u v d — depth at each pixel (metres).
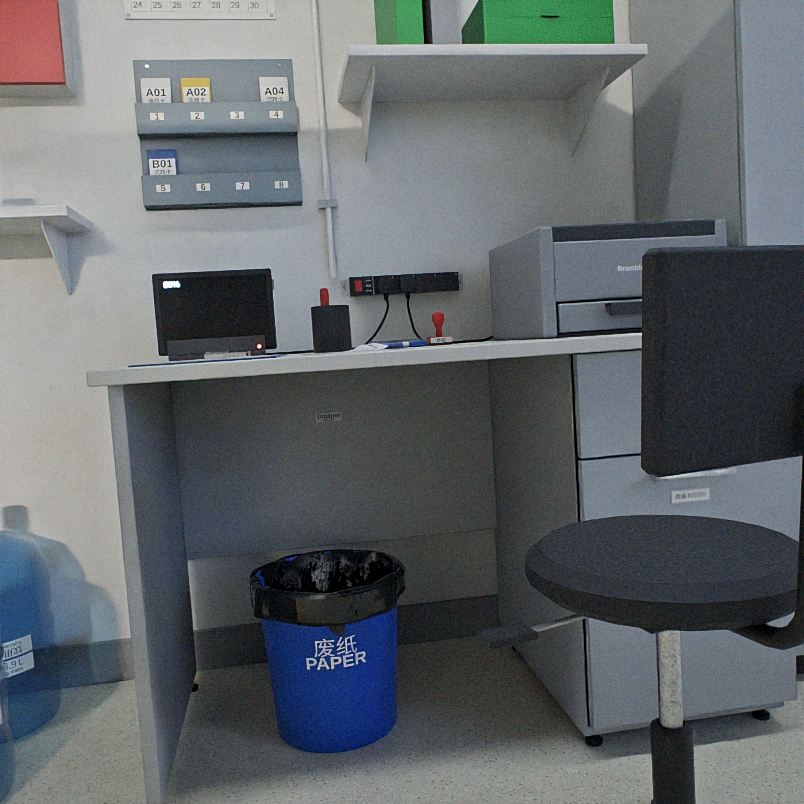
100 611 1.814
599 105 1.928
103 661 1.811
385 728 1.484
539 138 1.909
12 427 1.755
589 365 1.295
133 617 1.221
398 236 1.868
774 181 1.506
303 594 1.386
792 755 1.336
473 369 1.808
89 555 1.801
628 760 1.353
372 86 1.627
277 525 1.758
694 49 1.631
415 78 1.686
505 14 1.639
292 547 1.767
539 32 1.653
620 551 0.908
